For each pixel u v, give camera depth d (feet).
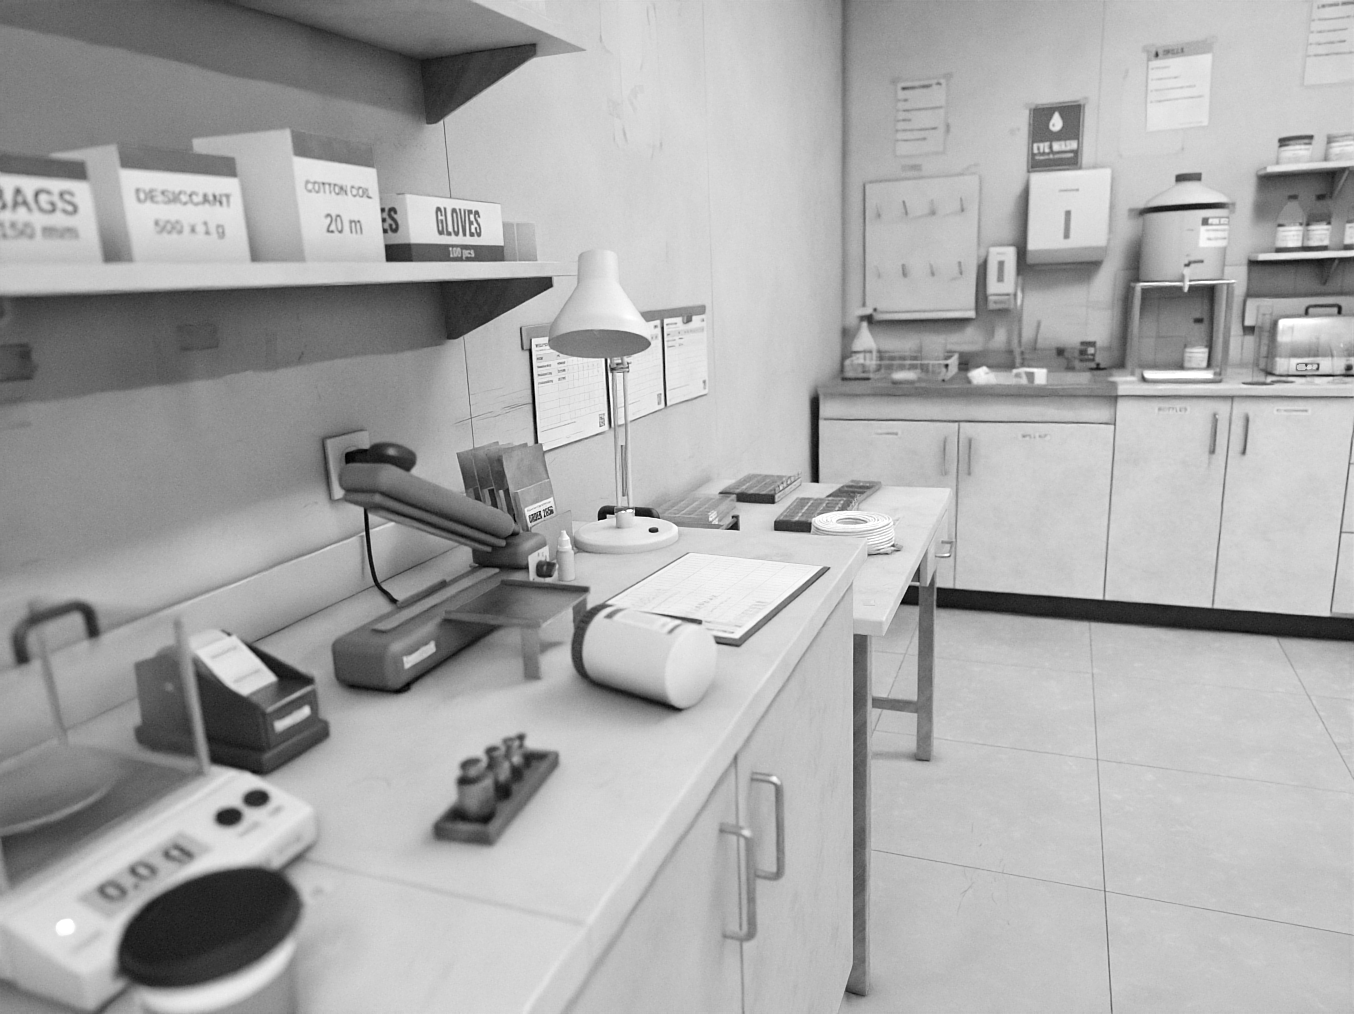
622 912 2.255
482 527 3.767
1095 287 12.624
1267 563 10.762
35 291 2.220
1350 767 8.213
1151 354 12.541
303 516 4.130
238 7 3.682
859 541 4.918
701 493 8.385
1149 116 11.949
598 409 6.658
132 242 2.698
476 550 4.076
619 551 4.880
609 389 6.812
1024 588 11.809
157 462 3.448
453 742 2.943
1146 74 11.865
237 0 3.615
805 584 4.250
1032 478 11.471
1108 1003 5.731
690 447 8.424
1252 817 7.549
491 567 4.077
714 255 8.754
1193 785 8.040
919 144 12.992
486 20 4.037
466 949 2.024
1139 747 8.698
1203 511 10.876
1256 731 8.898
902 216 13.245
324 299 4.184
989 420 11.553
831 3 12.372
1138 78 11.905
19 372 2.977
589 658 3.189
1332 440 10.257
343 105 4.234
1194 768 8.304
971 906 6.648
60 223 2.415
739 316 9.510
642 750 2.843
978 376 11.770
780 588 4.194
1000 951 6.202
